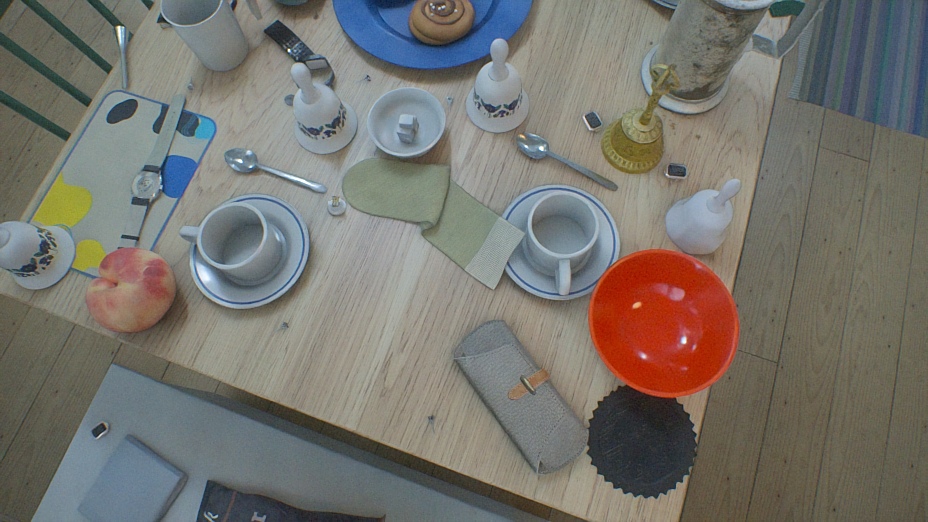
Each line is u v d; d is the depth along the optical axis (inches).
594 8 32.12
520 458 24.93
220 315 27.13
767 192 59.96
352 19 31.27
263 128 30.17
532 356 26.27
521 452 24.38
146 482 34.88
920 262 57.32
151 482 34.87
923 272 57.00
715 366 24.29
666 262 25.86
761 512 50.56
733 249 27.64
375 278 27.54
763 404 53.41
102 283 24.80
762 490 51.12
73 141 30.18
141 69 31.49
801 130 62.13
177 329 26.96
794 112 62.82
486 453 25.02
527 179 28.98
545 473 24.26
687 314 26.22
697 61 26.60
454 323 26.80
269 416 49.50
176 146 29.91
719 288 25.18
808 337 55.24
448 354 26.37
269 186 29.13
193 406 37.02
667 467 24.64
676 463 24.68
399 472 43.27
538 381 24.78
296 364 26.36
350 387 25.99
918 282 56.69
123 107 30.71
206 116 30.47
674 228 27.38
